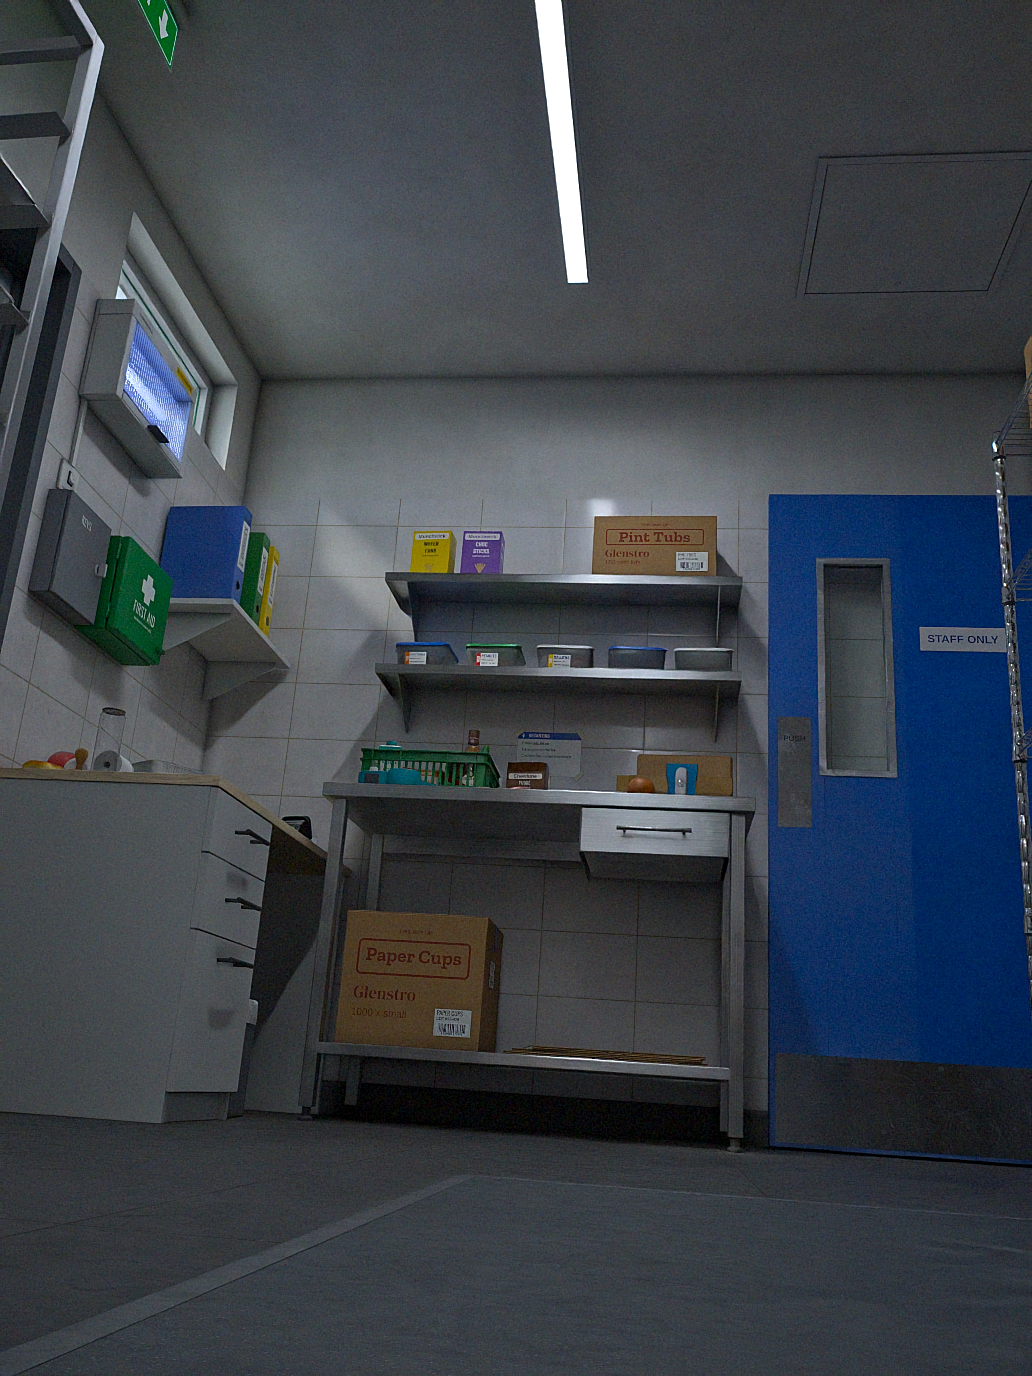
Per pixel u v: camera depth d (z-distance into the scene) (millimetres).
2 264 3047
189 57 3100
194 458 3926
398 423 4400
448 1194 1353
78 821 2726
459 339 4202
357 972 3280
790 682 3764
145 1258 786
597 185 3443
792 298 3869
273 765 4029
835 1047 3406
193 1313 616
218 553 3642
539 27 2870
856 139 3217
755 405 4255
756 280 3796
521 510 4229
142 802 2723
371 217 3634
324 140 3346
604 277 3831
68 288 3094
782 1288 833
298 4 2924
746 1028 3589
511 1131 3338
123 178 3381
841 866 3566
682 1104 3541
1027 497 3871
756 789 3816
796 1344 643
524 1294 739
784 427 4215
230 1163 1595
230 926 2812
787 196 3436
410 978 3260
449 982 3247
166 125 3331
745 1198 1578
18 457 2944
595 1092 3580
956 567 3823
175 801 2715
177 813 2705
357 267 3863
